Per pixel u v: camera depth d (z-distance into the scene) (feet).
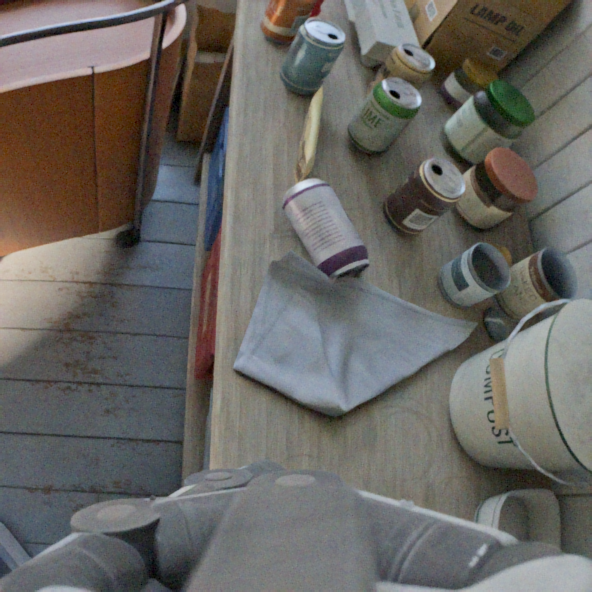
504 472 2.089
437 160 1.701
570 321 1.414
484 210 1.965
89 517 0.360
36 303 4.450
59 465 4.399
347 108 2.085
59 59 2.288
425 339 2.030
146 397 4.603
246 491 0.184
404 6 1.997
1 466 4.286
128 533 0.335
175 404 4.653
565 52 1.675
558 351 1.390
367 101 1.802
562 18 1.592
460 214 2.091
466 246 2.147
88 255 4.582
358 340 1.967
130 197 3.814
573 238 1.959
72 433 4.442
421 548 0.269
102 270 4.600
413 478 1.984
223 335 1.866
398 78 1.701
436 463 2.012
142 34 2.407
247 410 1.864
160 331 4.673
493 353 1.787
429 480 2.000
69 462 4.420
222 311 1.875
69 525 4.380
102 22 1.742
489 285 2.020
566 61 1.693
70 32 1.737
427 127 2.183
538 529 2.036
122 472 4.512
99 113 2.556
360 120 1.895
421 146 2.156
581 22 1.474
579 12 1.455
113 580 0.309
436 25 1.902
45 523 4.336
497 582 0.192
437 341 2.036
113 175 3.335
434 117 2.204
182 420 4.656
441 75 2.267
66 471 4.408
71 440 4.436
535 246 2.248
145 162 3.291
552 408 1.392
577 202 1.890
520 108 1.737
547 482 2.146
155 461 4.579
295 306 1.908
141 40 2.402
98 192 3.495
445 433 2.032
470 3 1.653
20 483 4.312
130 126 2.838
